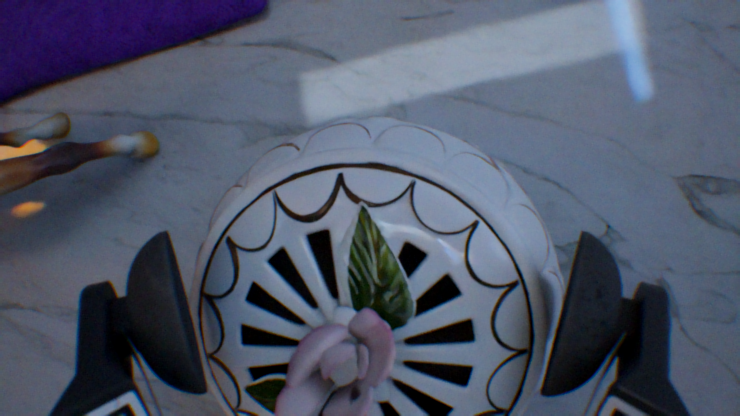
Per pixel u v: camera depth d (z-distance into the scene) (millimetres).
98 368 93
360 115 186
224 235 144
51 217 214
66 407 85
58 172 155
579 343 102
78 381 90
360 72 184
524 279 131
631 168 172
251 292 186
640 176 171
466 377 178
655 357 93
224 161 196
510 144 178
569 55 171
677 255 172
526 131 177
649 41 165
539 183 178
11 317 226
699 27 161
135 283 110
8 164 141
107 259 211
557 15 170
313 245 182
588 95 171
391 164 133
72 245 213
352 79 185
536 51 173
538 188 178
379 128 149
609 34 168
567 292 139
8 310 226
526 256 131
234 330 139
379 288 126
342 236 131
